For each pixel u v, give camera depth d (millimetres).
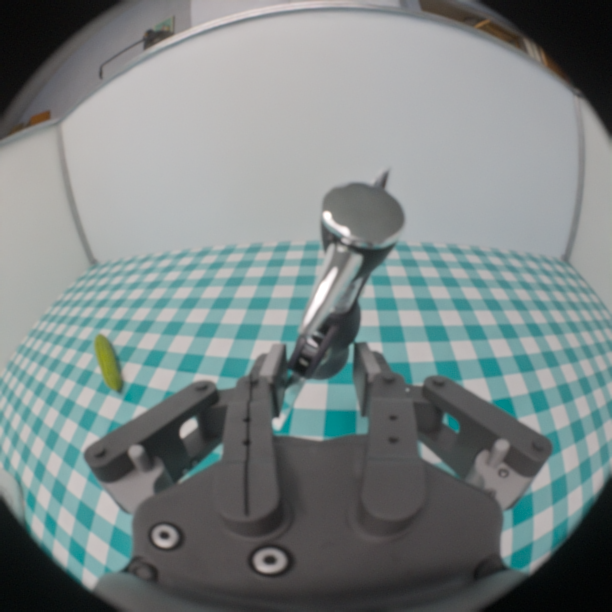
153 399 324
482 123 398
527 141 375
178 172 593
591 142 207
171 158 567
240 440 56
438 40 277
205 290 540
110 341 433
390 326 404
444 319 401
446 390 78
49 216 549
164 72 397
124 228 714
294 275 551
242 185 608
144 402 320
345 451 58
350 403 305
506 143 407
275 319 444
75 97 822
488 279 480
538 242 544
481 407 64
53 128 413
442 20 214
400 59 348
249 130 516
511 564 75
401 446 50
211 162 573
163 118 490
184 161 572
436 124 439
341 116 474
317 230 664
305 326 53
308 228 663
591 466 103
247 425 62
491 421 56
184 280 587
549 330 332
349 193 61
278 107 474
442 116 421
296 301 479
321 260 592
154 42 517
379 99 431
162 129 511
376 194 61
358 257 59
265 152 549
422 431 83
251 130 516
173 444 69
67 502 159
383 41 323
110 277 675
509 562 79
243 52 377
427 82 373
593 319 313
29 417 259
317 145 526
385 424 59
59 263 636
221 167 581
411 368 334
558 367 265
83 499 175
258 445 54
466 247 605
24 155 330
